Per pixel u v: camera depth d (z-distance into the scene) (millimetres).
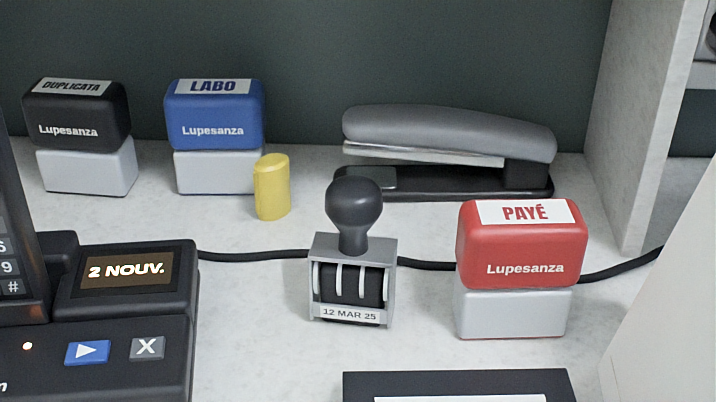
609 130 517
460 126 504
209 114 495
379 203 388
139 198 531
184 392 361
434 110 514
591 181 553
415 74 557
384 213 520
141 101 579
